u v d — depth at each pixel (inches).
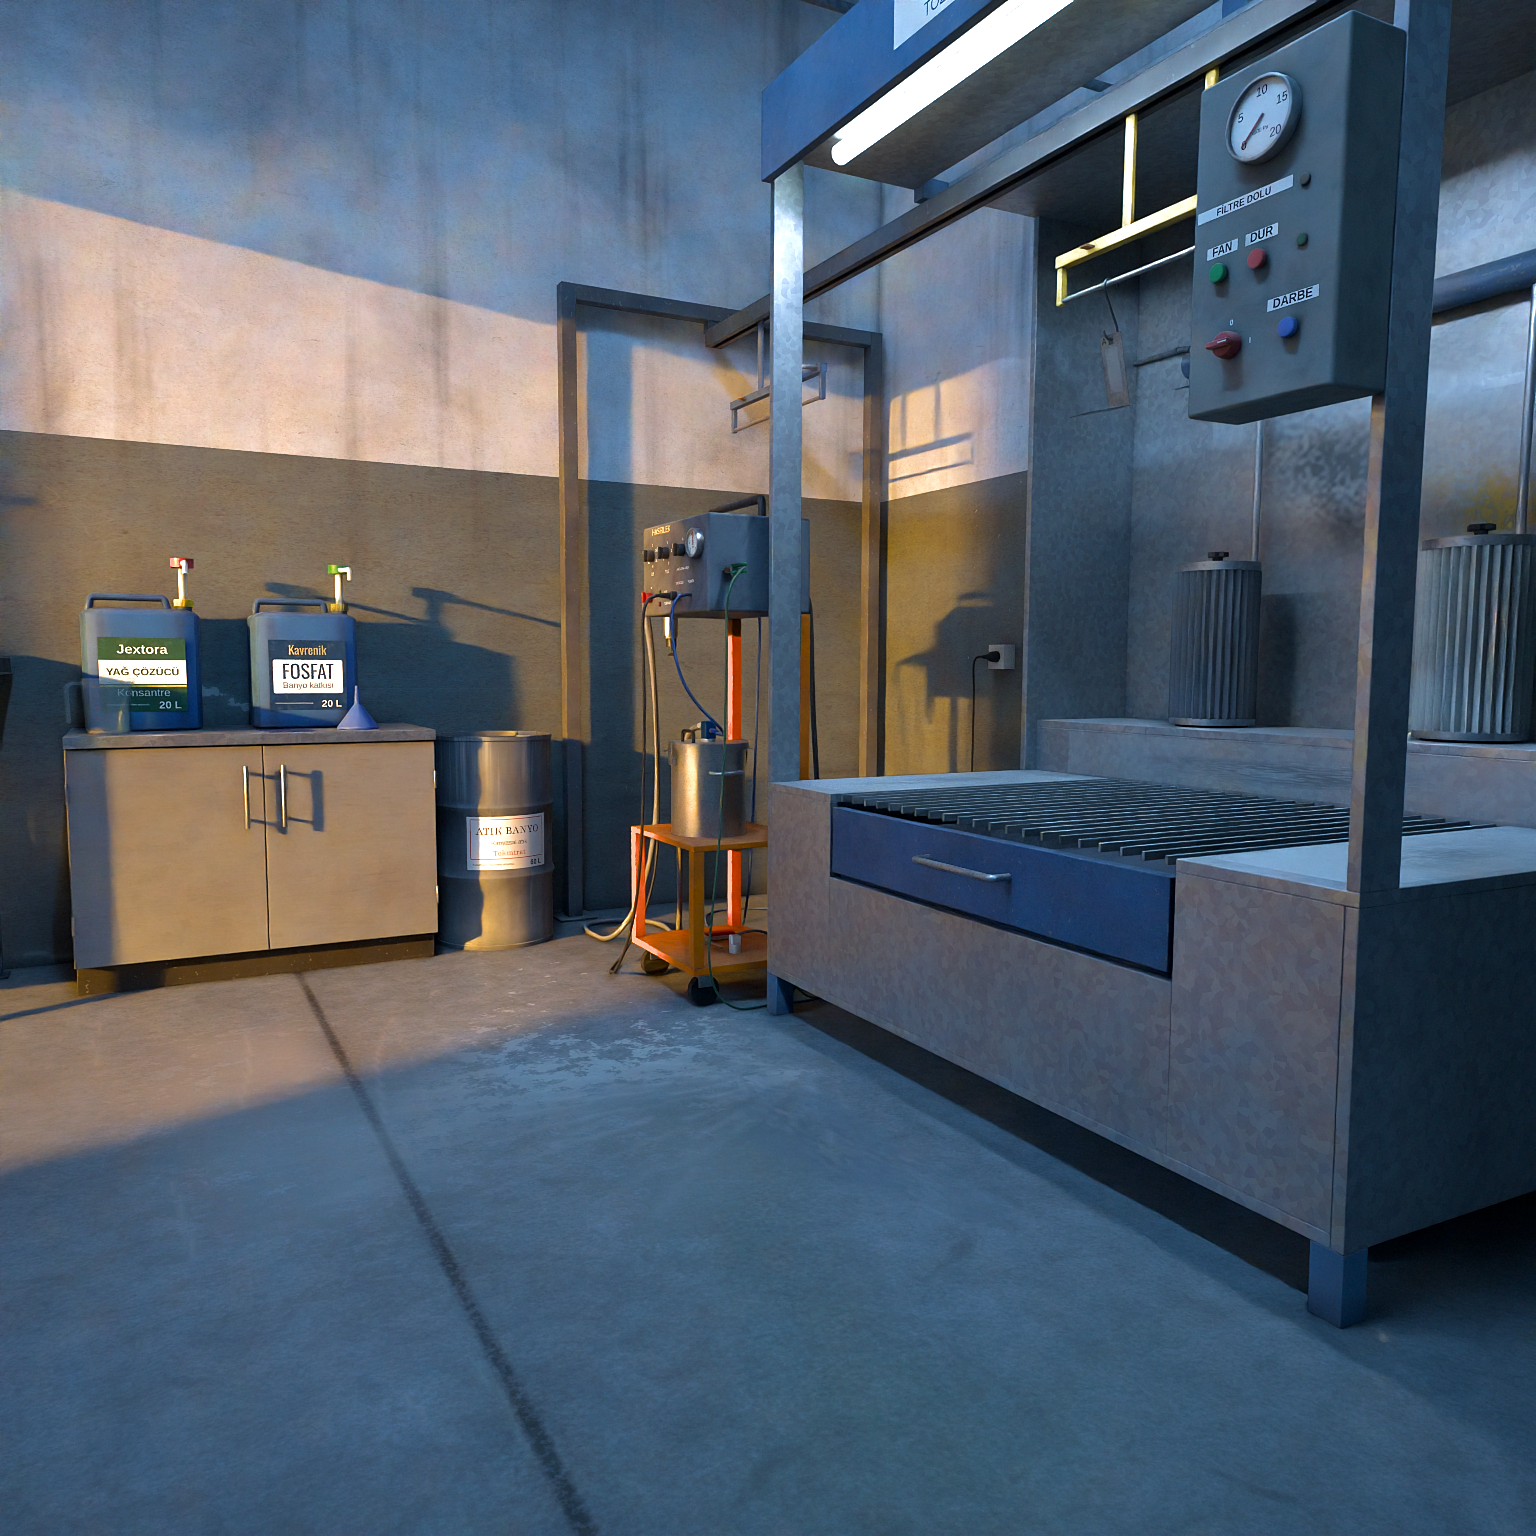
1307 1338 60.33
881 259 126.28
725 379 166.69
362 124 141.93
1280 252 57.29
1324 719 112.27
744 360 167.83
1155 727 113.85
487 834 139.59
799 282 110.92
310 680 134.50
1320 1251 62.00
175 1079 97.02
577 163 154.40
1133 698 133.58
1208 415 61.73
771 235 109.73
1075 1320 61.75
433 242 146.77
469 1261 67.54
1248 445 118.70
